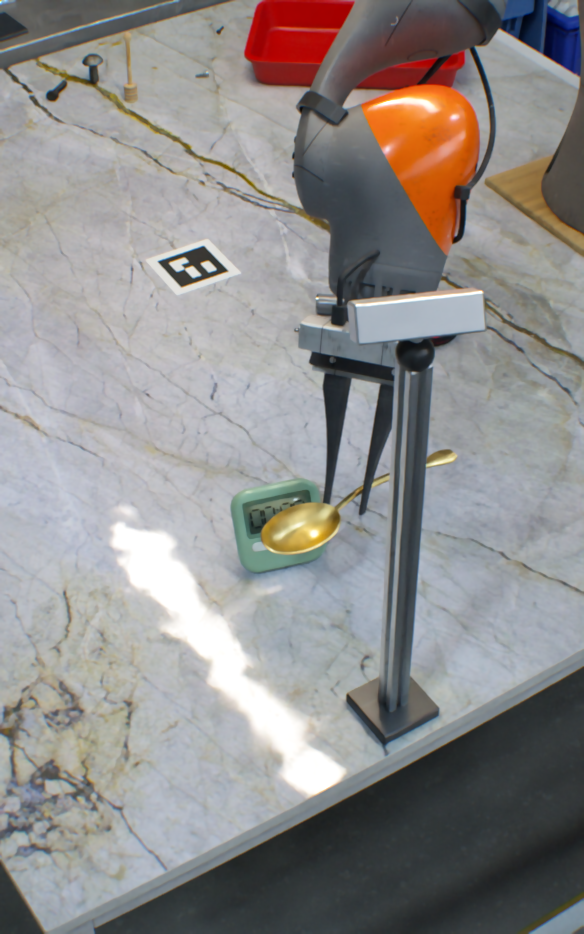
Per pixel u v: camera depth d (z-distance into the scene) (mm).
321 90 1294
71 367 1656
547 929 1884
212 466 1536
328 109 1286
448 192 1275
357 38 1289
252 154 1987
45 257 1814
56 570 1430
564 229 1835
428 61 2181
